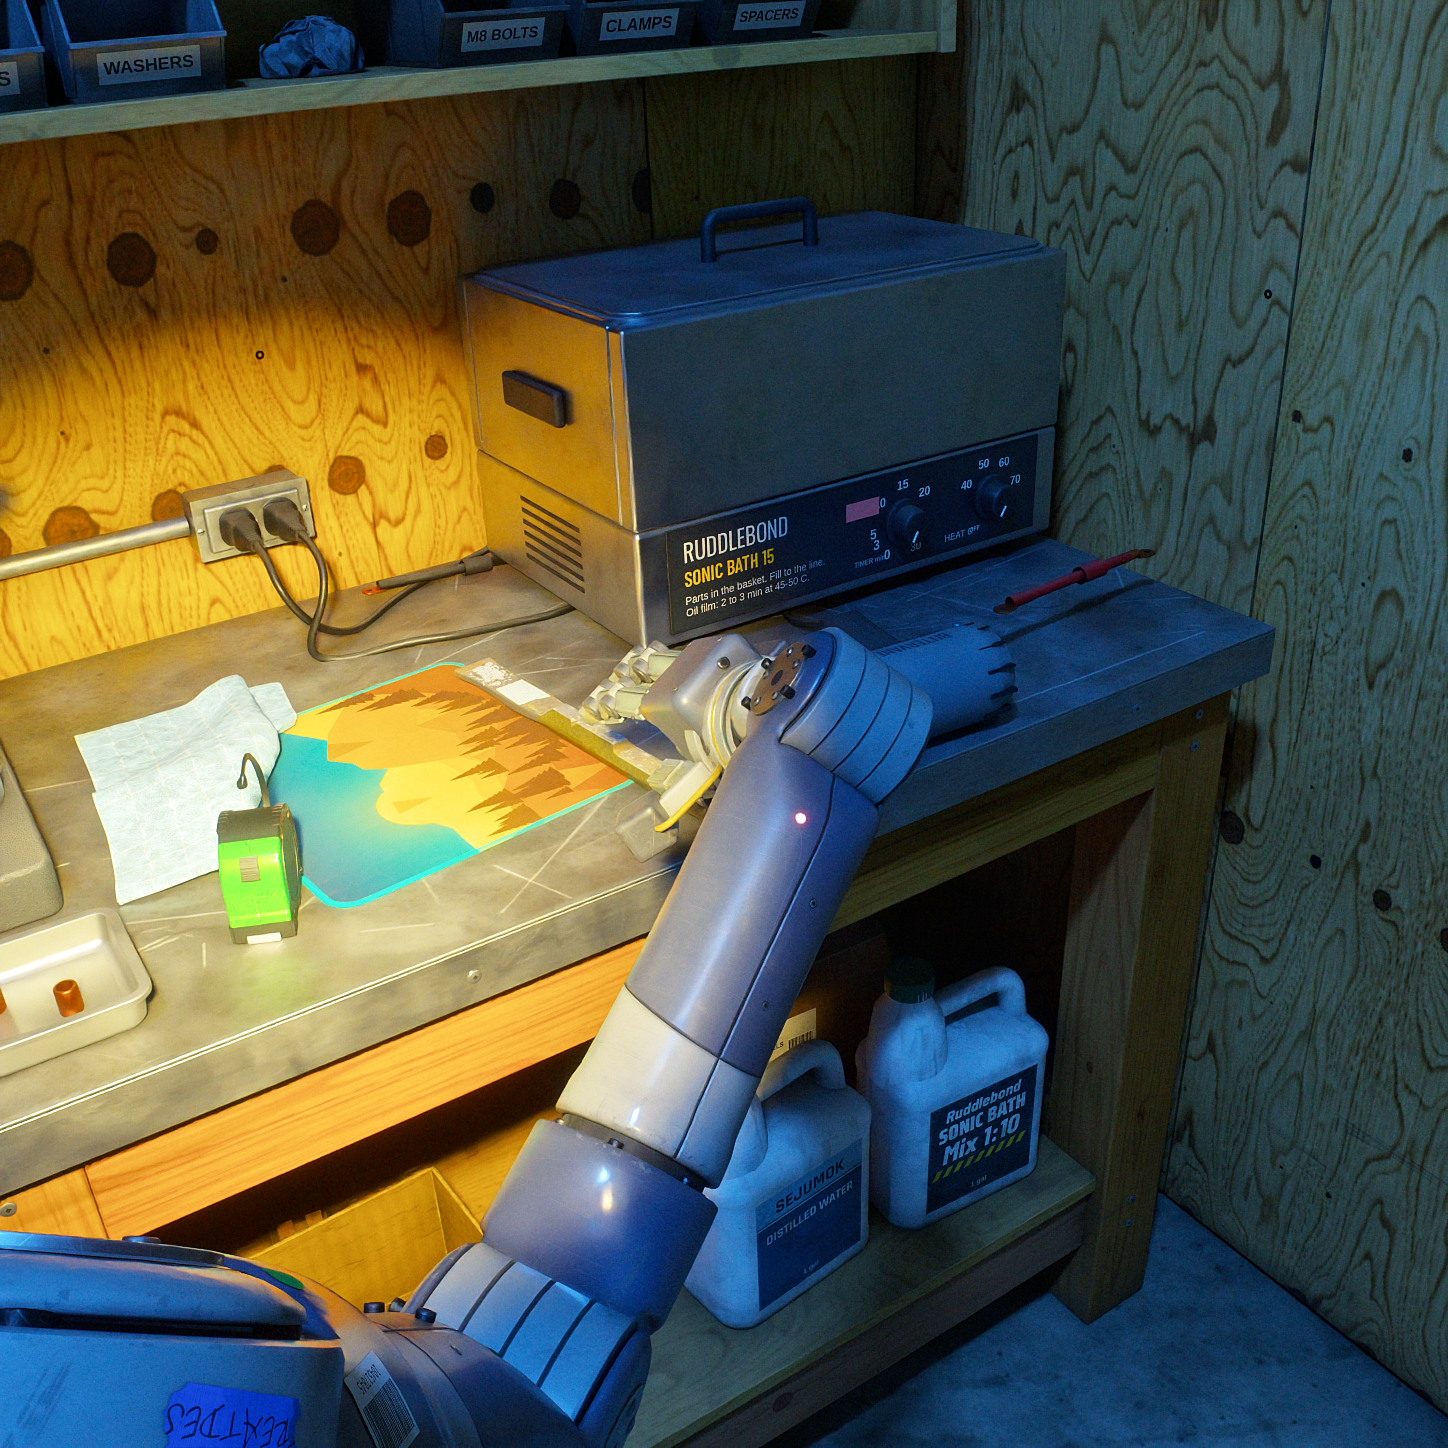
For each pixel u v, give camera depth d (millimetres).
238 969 864
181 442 1257
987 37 1434
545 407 1185
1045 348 1307
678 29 1171
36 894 907
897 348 1213
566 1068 1666
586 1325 502
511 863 954
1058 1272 1591
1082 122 1366
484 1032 936
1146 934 1332
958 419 1281
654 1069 556
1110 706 1138
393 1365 282
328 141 1229
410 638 1255
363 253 1283
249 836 875
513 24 1090
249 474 1302
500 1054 951
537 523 1290
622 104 1363
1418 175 1103
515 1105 1615
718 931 579
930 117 1535
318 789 1048
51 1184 802
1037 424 1338
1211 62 1228
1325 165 1168
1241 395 1306
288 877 891
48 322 1162
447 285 1337
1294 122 1179
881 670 634
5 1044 769
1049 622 1252
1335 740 1329
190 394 1246
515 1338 491
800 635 1250
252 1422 202
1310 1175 1512
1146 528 1450
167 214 1180
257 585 1345
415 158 1275
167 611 1307
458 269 1337
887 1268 1392
